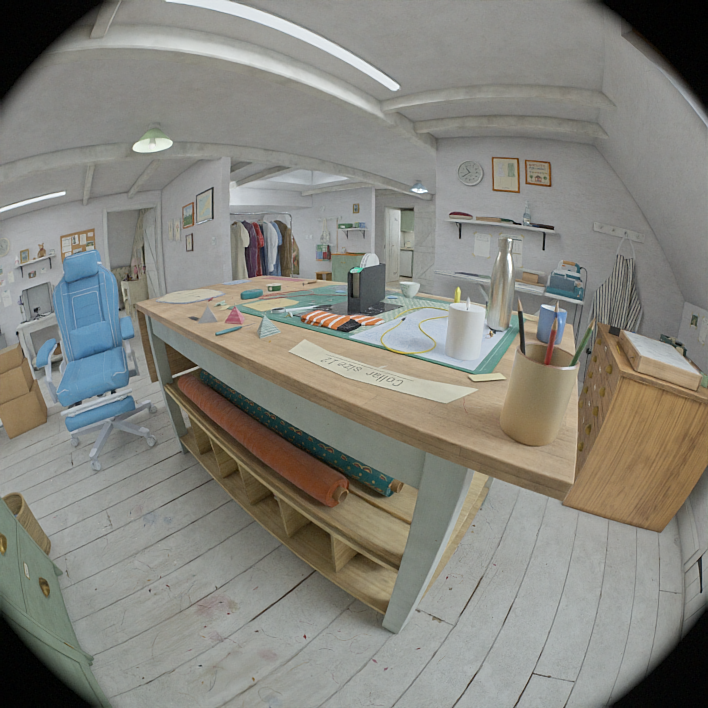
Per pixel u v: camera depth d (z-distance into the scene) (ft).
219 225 8.594
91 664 0.965
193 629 2.092
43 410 5.284
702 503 1.906
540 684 1.235
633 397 2.766
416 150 9.099
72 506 3.225
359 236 18.439
